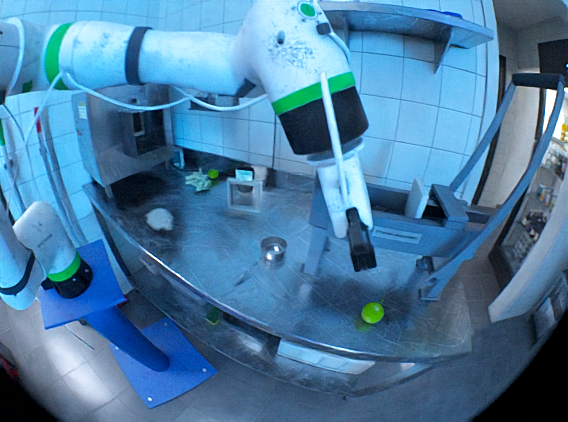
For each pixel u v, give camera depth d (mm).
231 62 280
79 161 751
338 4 439
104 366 421
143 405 285
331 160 213
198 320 798
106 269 420
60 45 175
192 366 624
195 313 838
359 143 219
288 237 583
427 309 277
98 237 857
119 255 928
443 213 310
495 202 1687
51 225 280
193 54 265
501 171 1586
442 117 537
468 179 516
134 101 690
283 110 212
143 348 475
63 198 671
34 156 520
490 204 1744
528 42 702
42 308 190
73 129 702
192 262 468
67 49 182
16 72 120
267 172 901
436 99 533
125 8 774
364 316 290
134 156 660
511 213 846
